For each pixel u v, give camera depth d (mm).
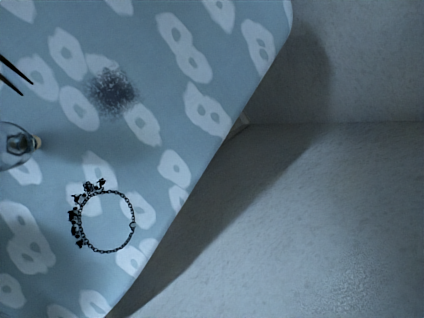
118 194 253
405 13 260
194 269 352
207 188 654
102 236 257
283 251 272
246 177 545
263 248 298
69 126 238
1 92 226
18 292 253
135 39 235
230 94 254
